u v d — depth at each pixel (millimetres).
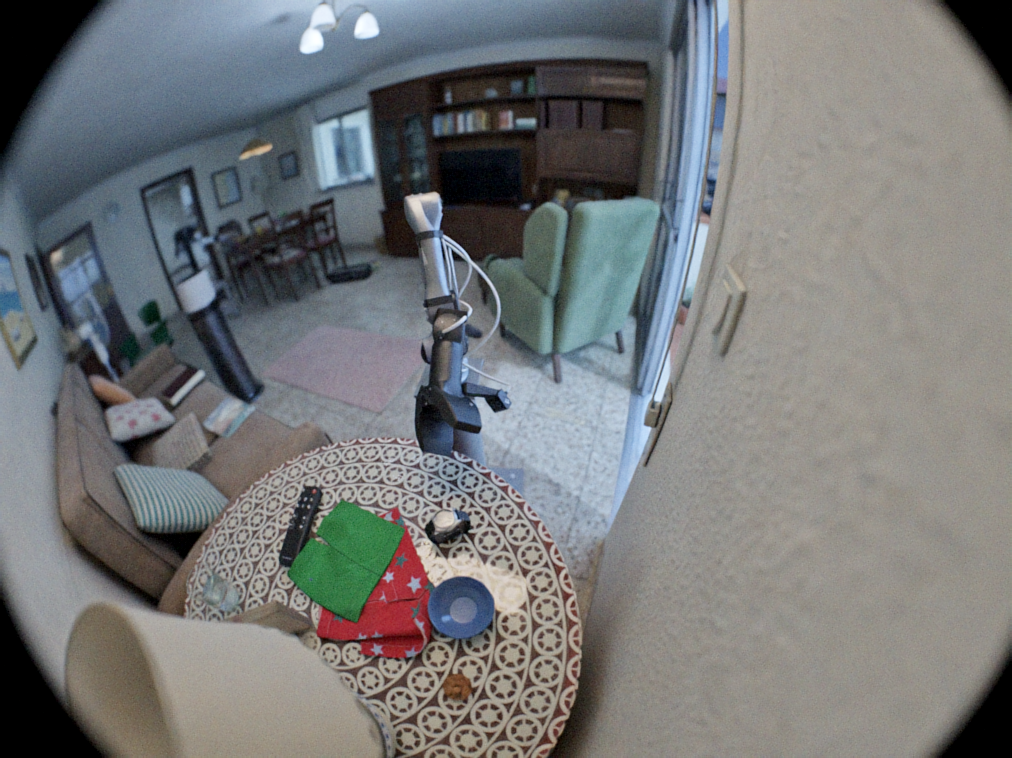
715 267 432
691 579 267
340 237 4584
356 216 4255
